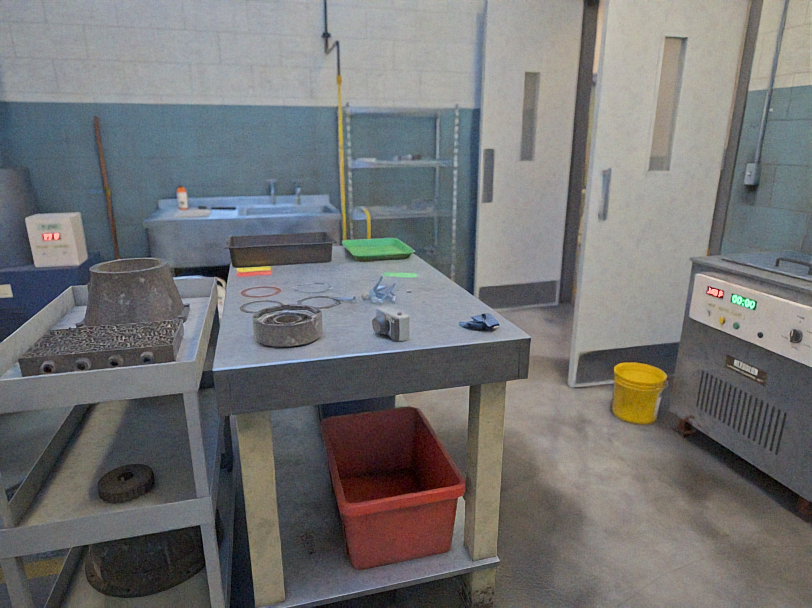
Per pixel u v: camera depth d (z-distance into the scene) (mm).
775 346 2008
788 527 1972
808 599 1664
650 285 2983
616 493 2162
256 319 1273
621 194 2782
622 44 2557
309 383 1206
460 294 1686
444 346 1271
